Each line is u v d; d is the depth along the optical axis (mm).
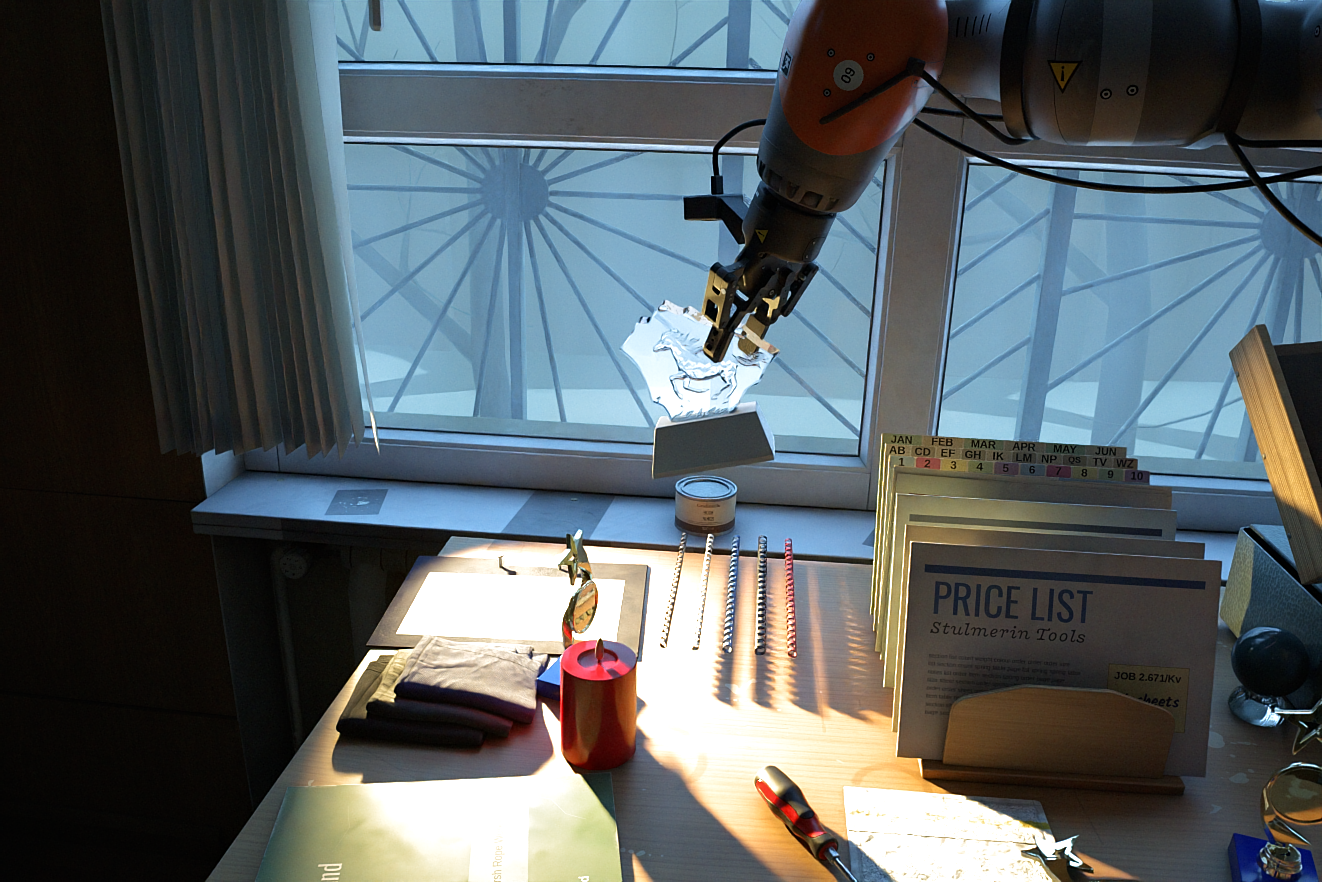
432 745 966
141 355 1454
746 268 880
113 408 1487
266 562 1728
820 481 1541
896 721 986
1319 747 989
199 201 1235
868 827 867
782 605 1254
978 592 942
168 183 1219
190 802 1729
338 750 952
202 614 1594
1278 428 1011
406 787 894
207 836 1734
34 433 1516
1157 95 700
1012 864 825
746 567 1352
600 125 1398
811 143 798
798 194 827
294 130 1199
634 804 894
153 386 1304
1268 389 1024
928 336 1450
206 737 1676
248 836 836
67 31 1307
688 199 939
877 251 1443
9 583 1615
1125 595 930
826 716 1031
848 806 892
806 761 959
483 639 1150
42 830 1771
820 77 764
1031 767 931
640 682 1082
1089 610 933
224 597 1589
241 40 1176
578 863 812
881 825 869
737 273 879
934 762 943
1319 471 1026
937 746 945
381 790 888
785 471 1541
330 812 858
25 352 1471
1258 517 1490
